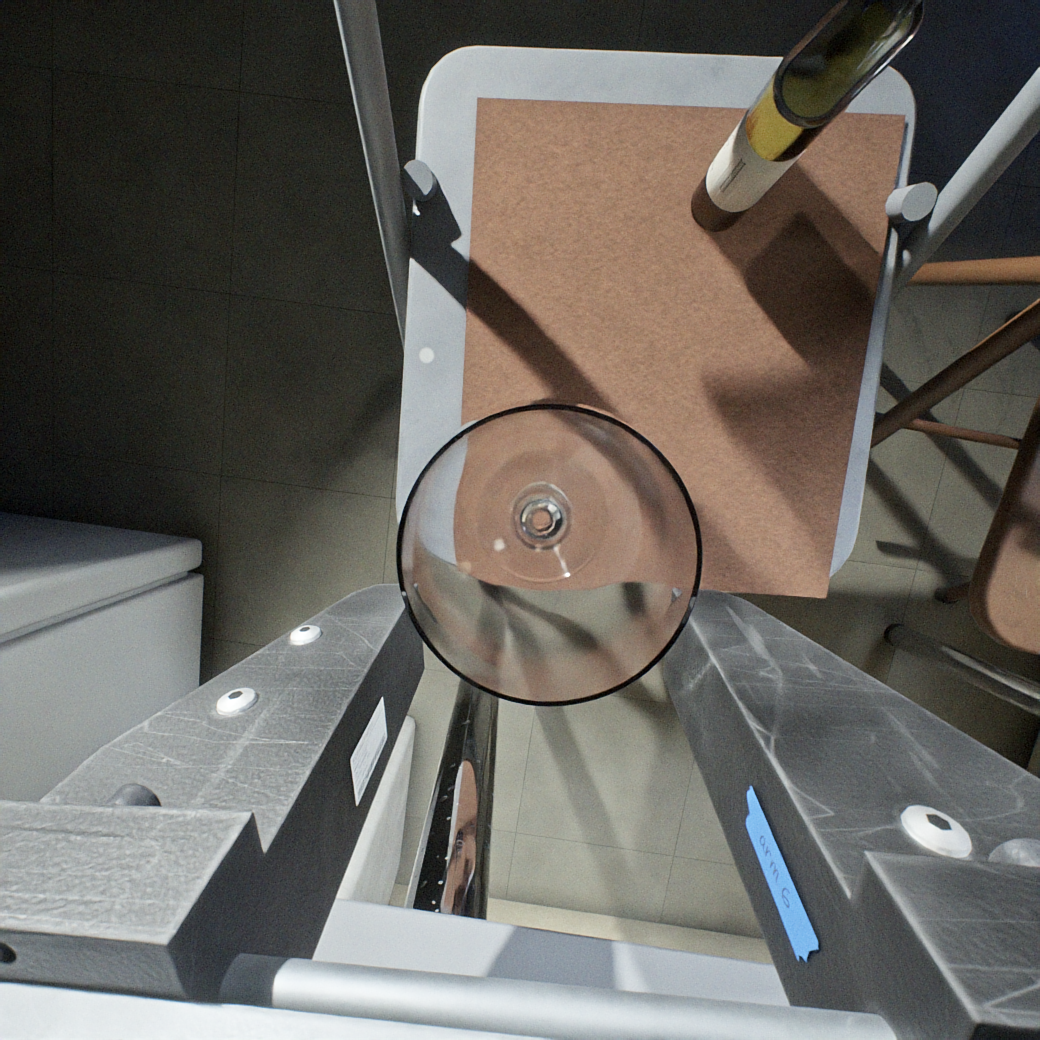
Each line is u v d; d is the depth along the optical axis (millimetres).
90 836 50
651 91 338
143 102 771
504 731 900
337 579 871
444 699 896
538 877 941
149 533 815
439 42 743
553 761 905
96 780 66
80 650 607
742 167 276
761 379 359
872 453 804
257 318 811
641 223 347
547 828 925
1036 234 749
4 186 797
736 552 378
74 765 622
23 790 555
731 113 335
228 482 853
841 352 355
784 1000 141
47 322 826
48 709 573
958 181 308
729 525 376
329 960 135
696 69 335
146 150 781
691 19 726
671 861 925
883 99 334
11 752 535
